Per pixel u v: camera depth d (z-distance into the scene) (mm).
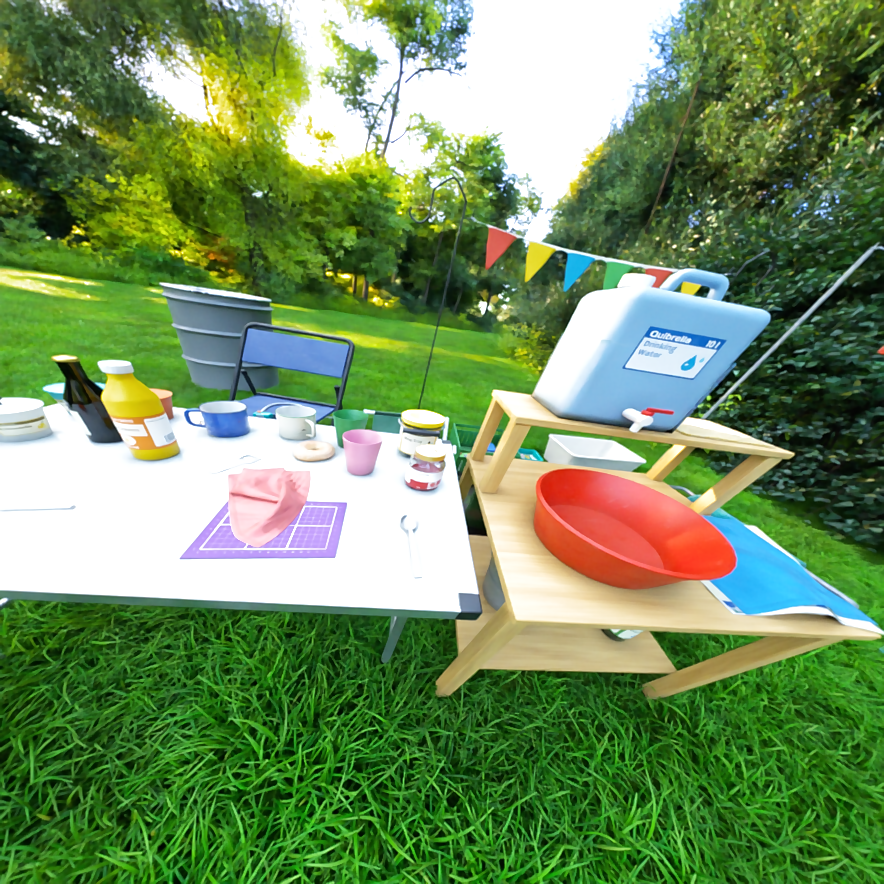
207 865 421
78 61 9537
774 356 2477
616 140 7675
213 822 456
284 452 619
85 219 12748
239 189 14035
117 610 698
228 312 1907
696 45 5151
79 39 9317
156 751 510
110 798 465
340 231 18051
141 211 11849
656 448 2469
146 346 2958
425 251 26918
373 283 24493
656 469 828
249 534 394
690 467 2199
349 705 615
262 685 607
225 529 400
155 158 11142
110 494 429
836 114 3913
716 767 595
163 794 461
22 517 369
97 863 399
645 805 547
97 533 365
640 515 576
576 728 624
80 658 602
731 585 473
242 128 12769
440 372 4404
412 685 640
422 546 432
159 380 2186
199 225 14322
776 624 423
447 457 722
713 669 602
